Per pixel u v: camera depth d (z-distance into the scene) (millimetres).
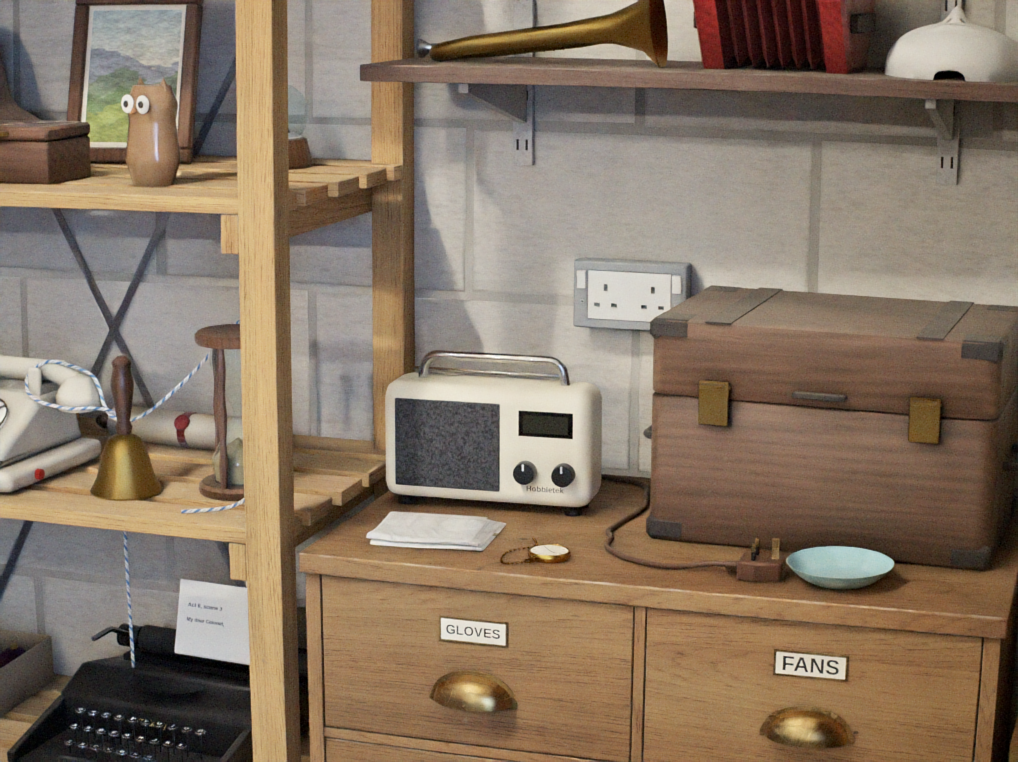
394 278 2607
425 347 2664
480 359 2433
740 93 2473
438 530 2325
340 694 2291
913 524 2211
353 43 2610
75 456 2524
